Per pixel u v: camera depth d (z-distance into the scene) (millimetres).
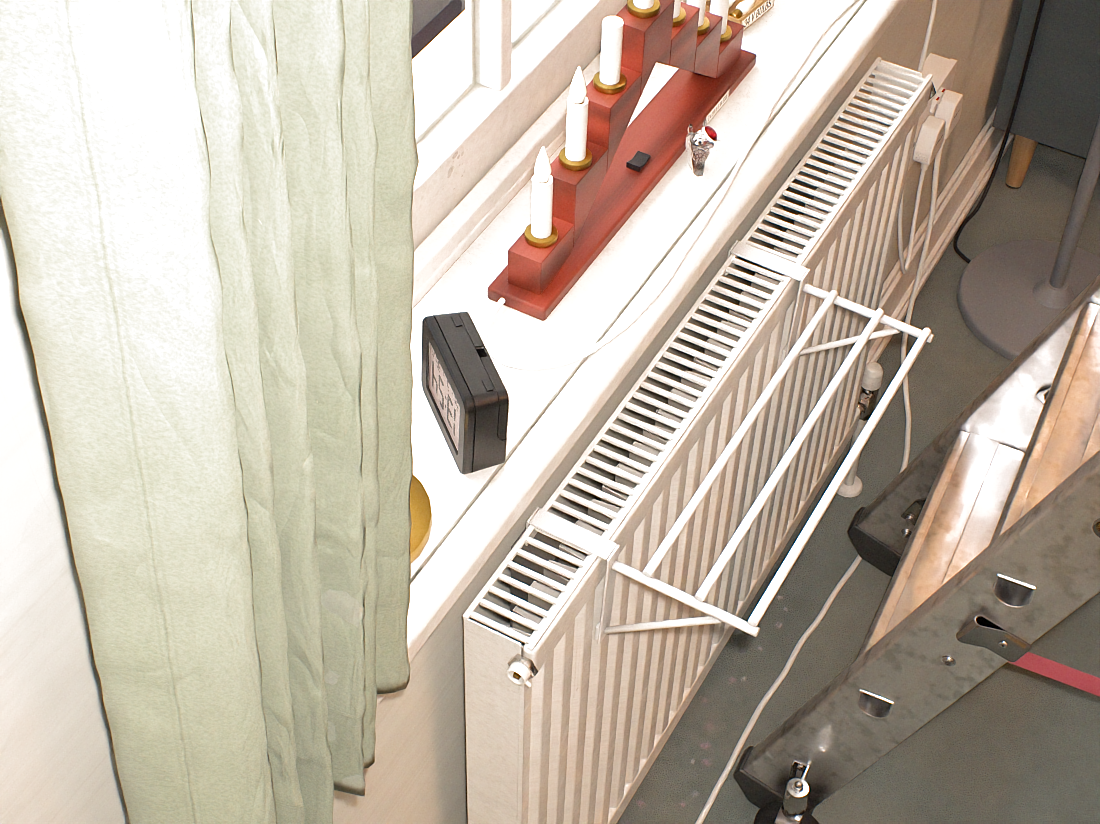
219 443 707
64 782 948
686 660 1824
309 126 702
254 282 715
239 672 829
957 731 2097
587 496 1607
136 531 757
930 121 2137
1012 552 1559
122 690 849
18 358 771
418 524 1310
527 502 1366
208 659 819
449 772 1552
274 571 821
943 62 2181
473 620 1454
